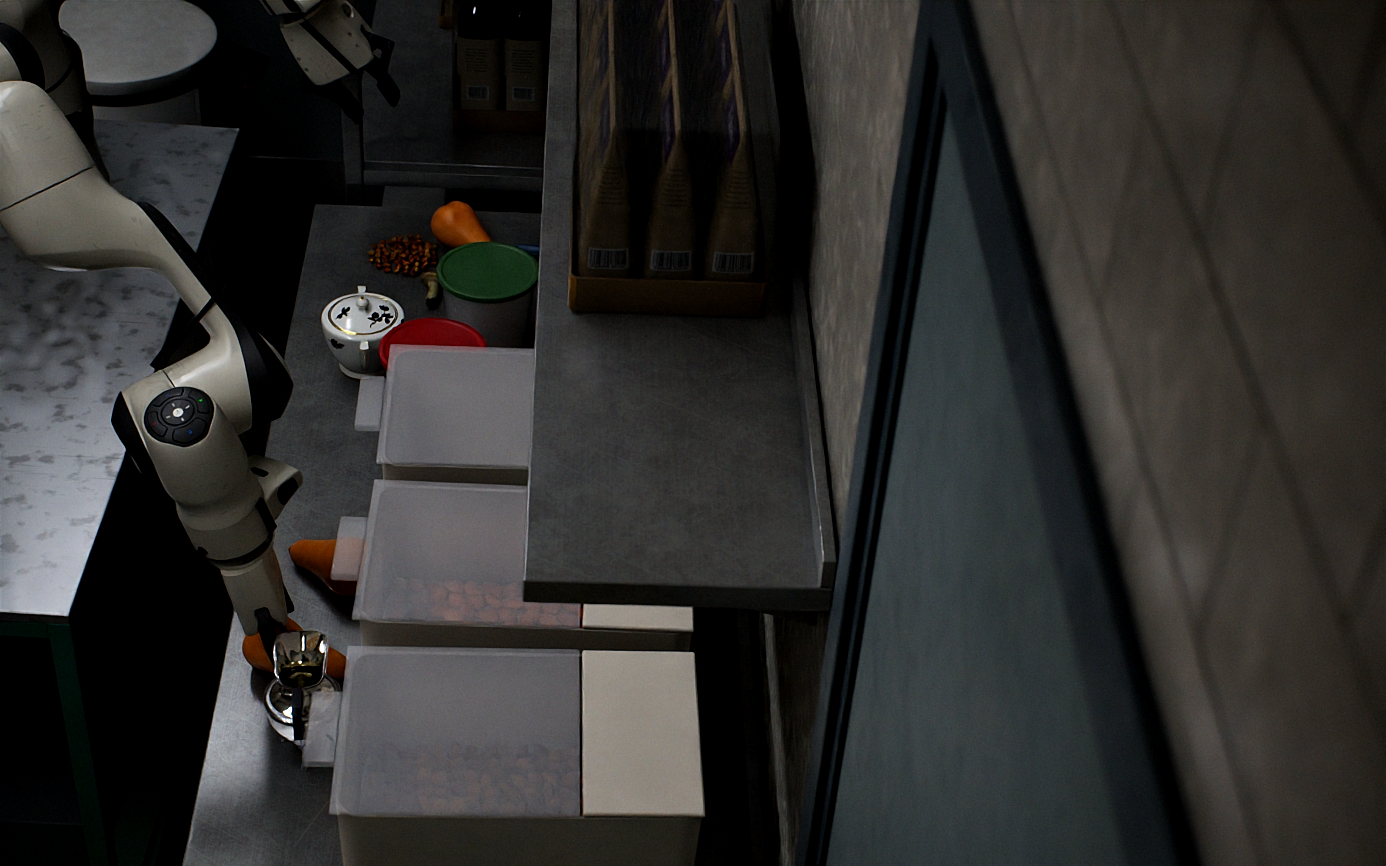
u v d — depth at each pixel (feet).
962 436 3.984
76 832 9.646
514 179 10.265
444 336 8.841
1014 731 3.453
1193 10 2.553
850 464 5.433
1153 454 2.662
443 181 10.260
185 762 10.510
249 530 7.153
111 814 10.098
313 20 9.163
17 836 9.668
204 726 11.544
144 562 10.965
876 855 4.857
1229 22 2.411
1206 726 2.410
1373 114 1.969
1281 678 2.167
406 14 11.425
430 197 12.353
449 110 10.686
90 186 6.942
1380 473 1.924
